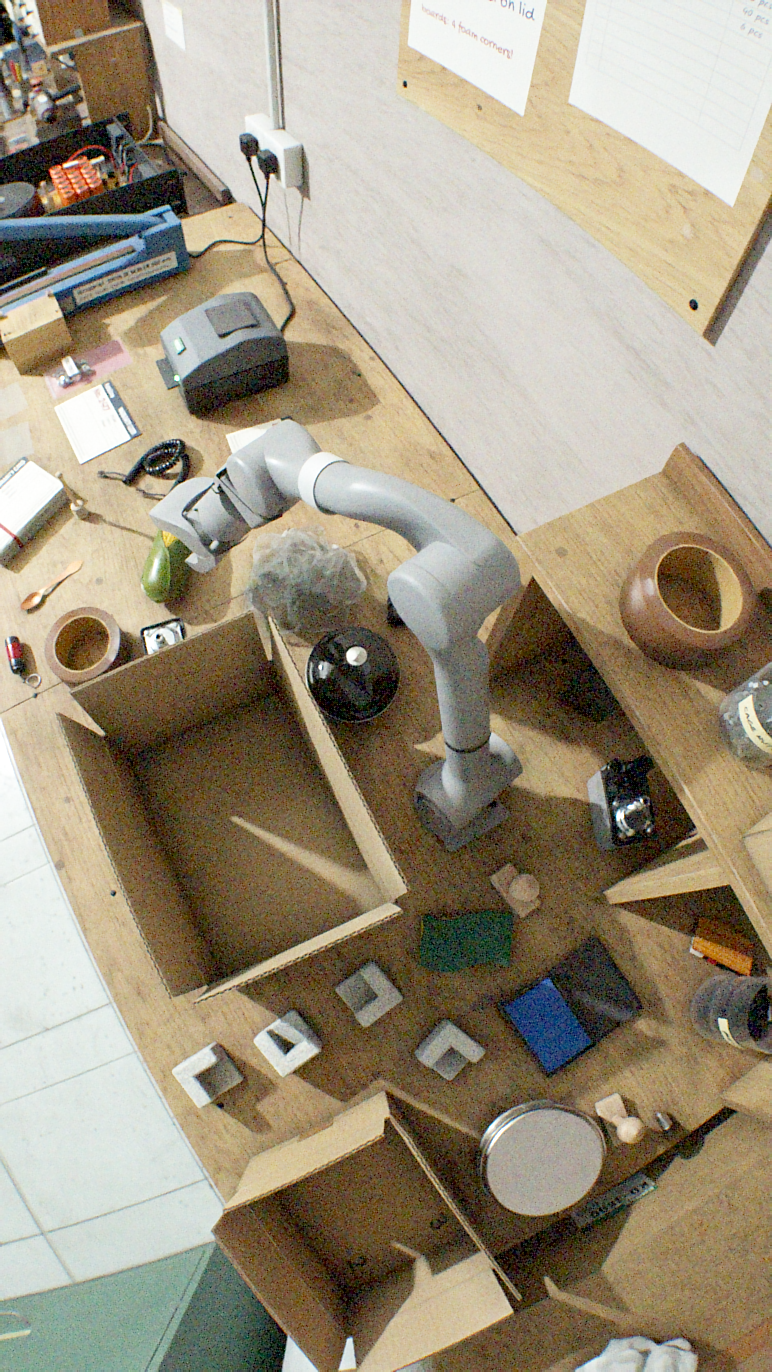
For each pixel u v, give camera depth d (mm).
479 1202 686
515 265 712
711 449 593
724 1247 552
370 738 906
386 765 893
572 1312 531
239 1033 764
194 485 828
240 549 1004
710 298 487
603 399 704
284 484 573
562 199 572
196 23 1050
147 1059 746
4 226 970
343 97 802
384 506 484
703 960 801
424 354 1023
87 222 1054
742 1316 509
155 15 1206
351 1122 667
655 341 587
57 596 971
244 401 1111
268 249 1274
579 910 828
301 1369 774
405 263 925
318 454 542
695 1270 543
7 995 1512
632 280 569
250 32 899
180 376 1012
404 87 661
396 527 498
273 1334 1125
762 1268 535
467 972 799
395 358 1121
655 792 885
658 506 626
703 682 561
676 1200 615
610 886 839
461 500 1045
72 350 1158
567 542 607
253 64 962
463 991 790
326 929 811
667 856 788
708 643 519
